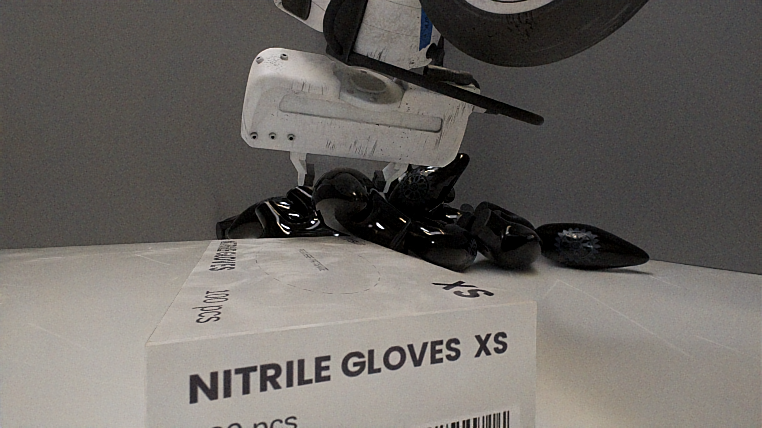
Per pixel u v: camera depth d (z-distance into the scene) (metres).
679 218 0.603
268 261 0.218
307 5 0.278
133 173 0.806
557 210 0.794
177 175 0.843
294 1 0.287
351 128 0.328
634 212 0.661
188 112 0.848
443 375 0.126
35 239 0.740
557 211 0.794
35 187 0.737
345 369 0.115
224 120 0.882
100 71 0.775
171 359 0.099
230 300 0.136
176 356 0.099
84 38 0.762
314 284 0.161
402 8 0.243
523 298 0.141
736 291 0.428
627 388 0.207
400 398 0.121
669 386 0.210
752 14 0.528
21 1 0.720
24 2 0.722
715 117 0.563
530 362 0.138
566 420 0.176
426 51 0.274
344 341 0.114
